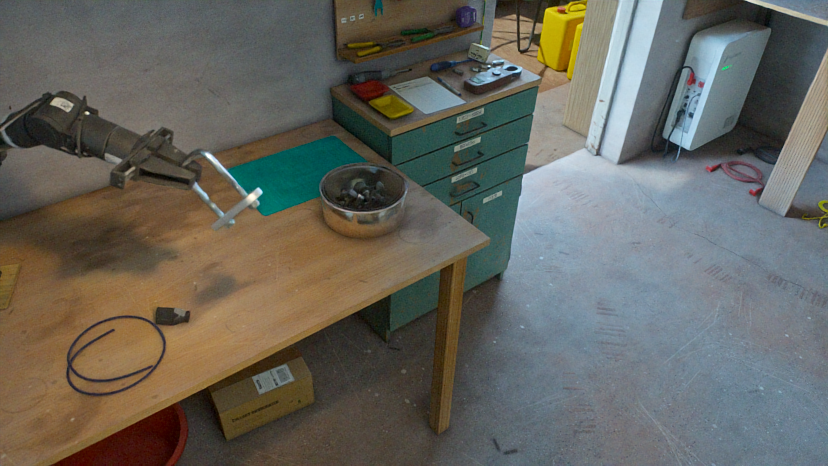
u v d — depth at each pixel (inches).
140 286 52.81
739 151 136.29
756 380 87.51
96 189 63.77
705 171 130.47
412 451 76.91
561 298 99.08
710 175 129.32
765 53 137.07
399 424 79.85
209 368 46.31
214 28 62.69
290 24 67.66
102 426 42.11
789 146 113.02
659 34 114.88
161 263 55.16
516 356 89.37
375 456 76.19
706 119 127.88
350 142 72.82
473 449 77.44
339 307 51.67
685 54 124.80
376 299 53.37
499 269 98.22
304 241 58.26
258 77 68.55
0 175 57.27
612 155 131.32
